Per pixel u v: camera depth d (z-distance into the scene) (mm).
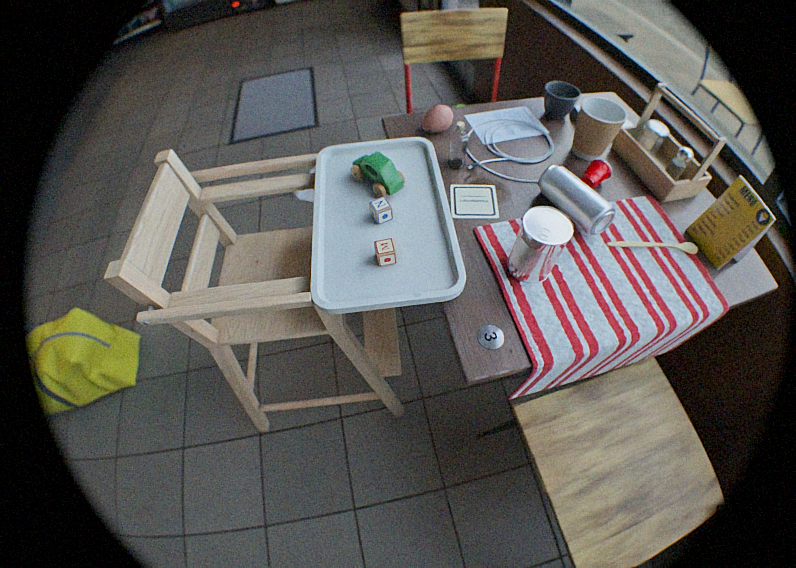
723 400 790
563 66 1170
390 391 1043
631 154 718
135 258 513
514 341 524
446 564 941
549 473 663
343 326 727
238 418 1183
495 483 1058
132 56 3126
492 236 627
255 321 738
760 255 634
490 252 608
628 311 539
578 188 597
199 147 2046
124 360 1222
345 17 3127
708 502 599
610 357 563
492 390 1218
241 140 2052
